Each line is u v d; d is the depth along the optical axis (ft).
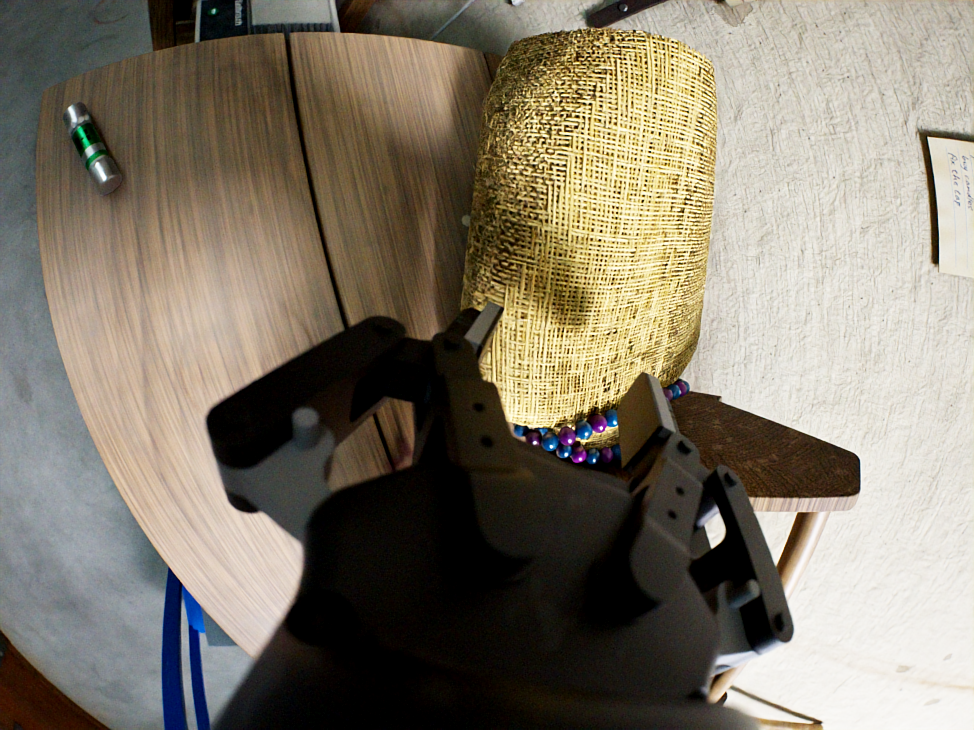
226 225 0.437
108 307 0.343
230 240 0.444
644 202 0.450
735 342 0.933
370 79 0.523
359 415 0.302
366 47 0.504
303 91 0.461
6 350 1.307
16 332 1.372
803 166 0.570
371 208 0.568
